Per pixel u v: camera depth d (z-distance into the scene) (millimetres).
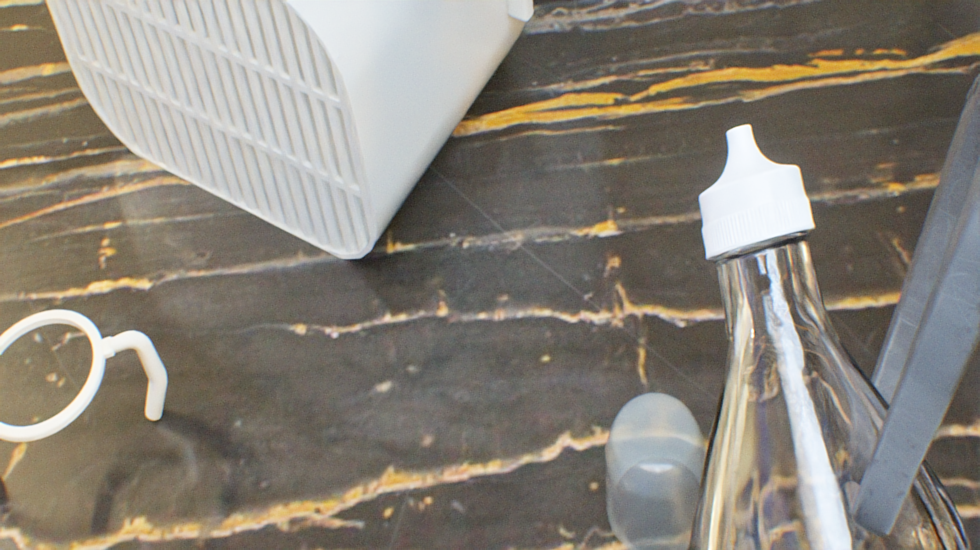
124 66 924
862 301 831
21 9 1092
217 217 940
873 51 943
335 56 783
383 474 809
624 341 838
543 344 845
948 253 410
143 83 923
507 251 889
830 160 895
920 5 961
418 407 832
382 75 816
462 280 881
